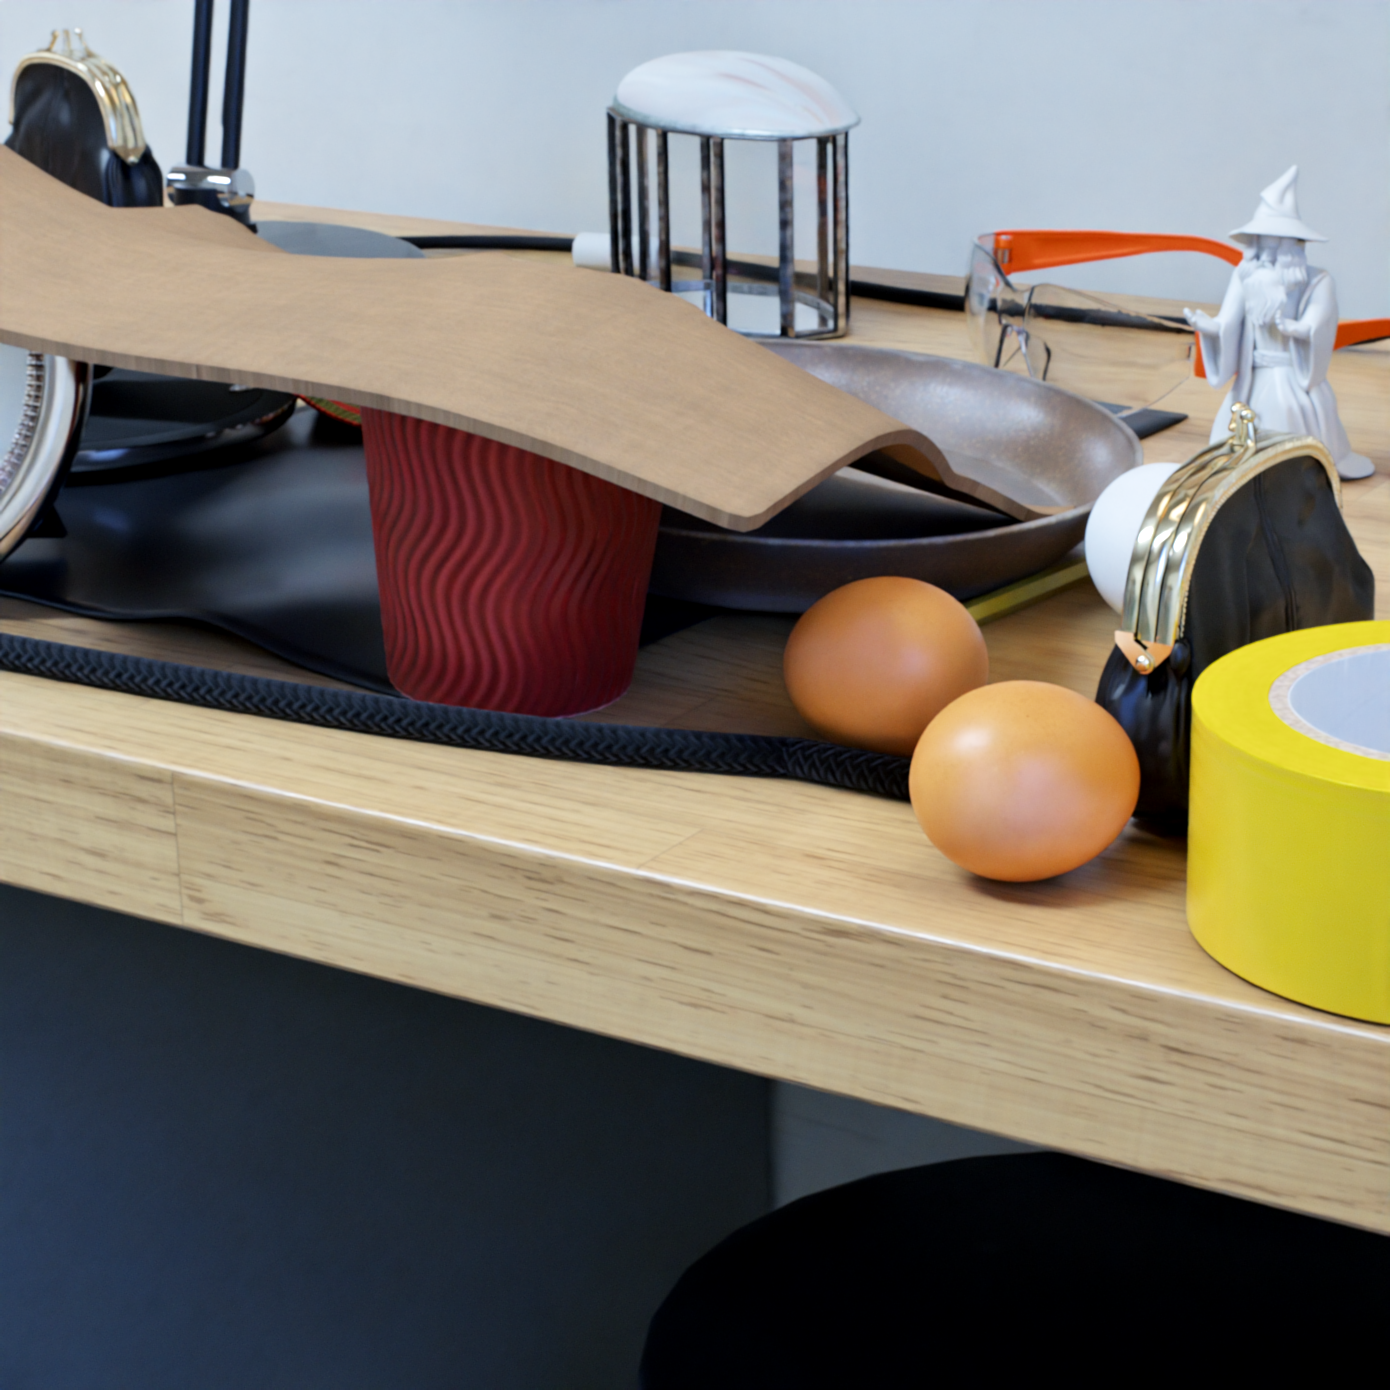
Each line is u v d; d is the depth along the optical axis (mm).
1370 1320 1140
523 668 870
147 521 1057
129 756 863
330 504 1063
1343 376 1212
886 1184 1240
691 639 942
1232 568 785
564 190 1502
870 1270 1179
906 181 1407
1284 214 1056
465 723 858
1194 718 726
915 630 822
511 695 874
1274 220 1054
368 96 1545
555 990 806
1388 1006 690
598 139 1484
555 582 860
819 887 770
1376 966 689
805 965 763
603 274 899
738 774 840
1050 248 1254
